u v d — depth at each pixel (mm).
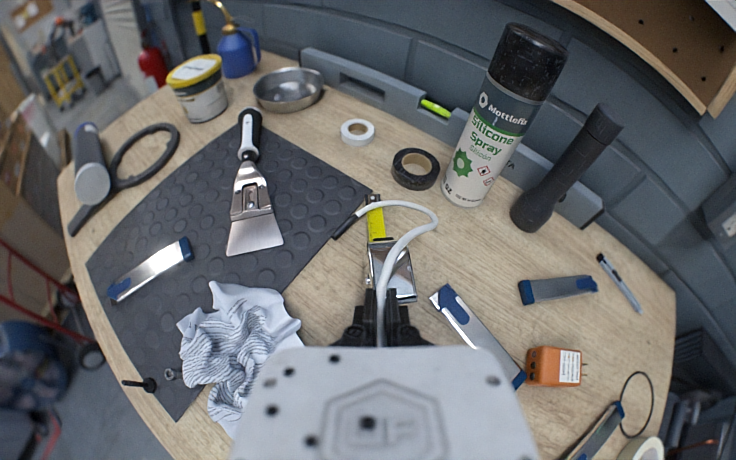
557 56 163
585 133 216
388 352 100
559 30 232
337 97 449
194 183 308
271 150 355
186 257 243
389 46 387
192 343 177
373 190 343
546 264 317
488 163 275
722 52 82
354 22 382
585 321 278
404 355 98
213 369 175
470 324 254
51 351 449
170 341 203
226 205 297
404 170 343
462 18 293
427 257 302
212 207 293
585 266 324
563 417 212
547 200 292
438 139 416
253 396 75
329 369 89
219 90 363
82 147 234
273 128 386
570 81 269
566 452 187
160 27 758
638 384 229
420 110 400
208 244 267
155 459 565
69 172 283
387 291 173
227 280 250
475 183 304
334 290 267
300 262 274
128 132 353
